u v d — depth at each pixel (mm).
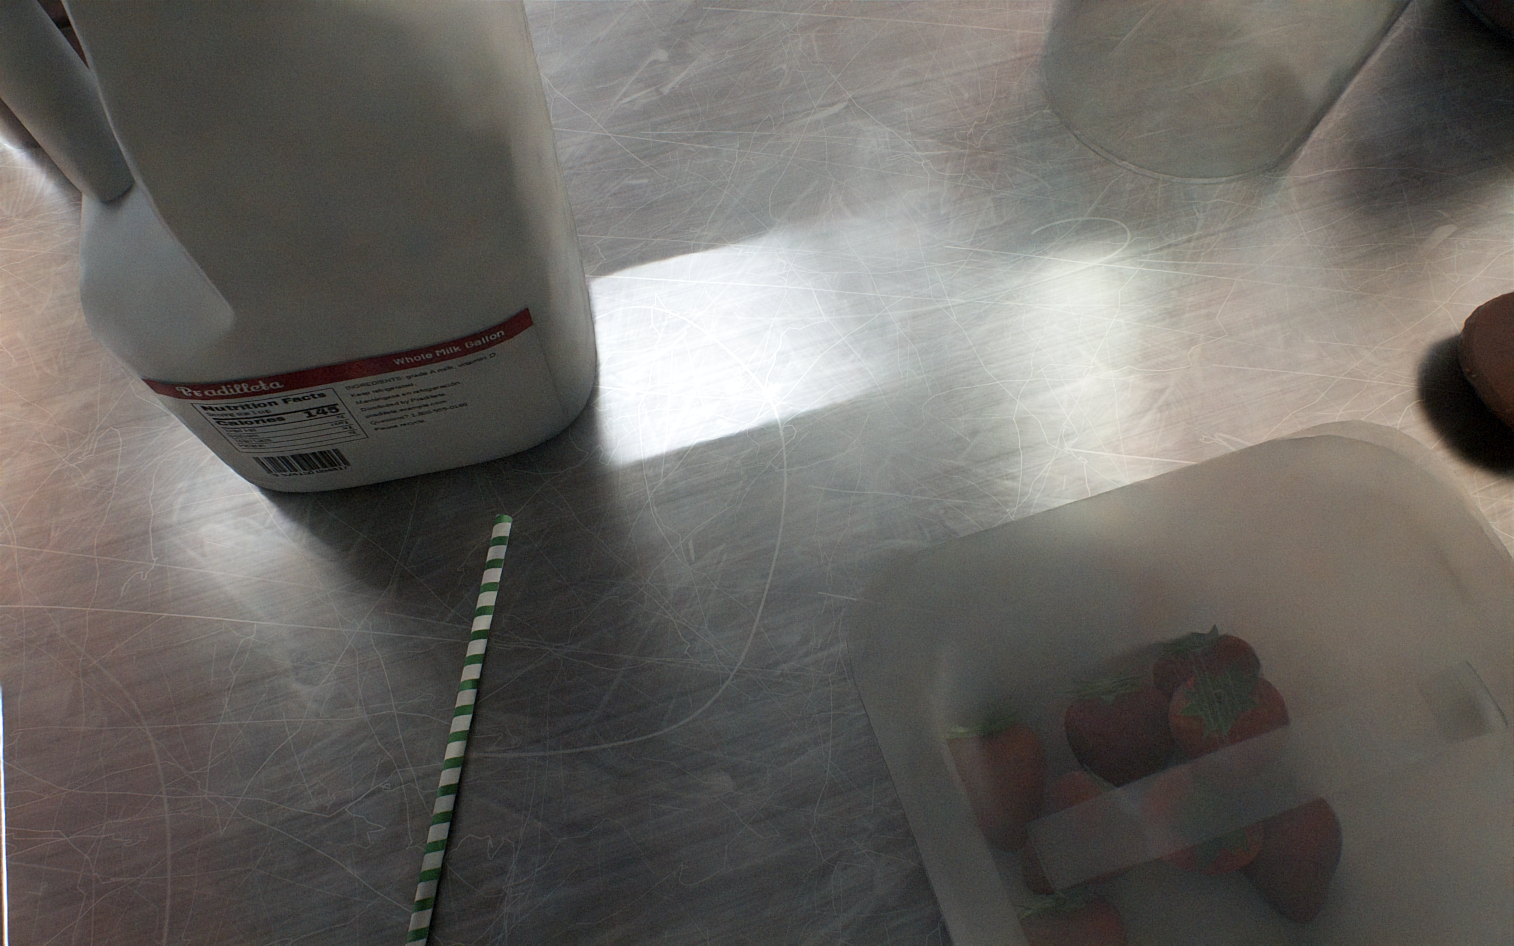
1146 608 369
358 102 236
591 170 452
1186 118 467
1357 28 492
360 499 385
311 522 381
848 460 393
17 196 444
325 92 233
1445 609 370
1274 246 437
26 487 386
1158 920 326
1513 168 456
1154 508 386
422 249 274
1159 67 480
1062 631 366
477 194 267
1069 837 306
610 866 332
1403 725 352
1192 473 392
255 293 273
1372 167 456
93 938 321
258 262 263
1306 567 376
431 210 263
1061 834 307
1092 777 314
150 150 232
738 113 466
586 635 364
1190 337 417
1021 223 441
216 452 358
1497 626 367
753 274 429
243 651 360
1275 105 471
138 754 345
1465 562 377
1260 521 384
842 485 389
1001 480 390
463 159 255
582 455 393
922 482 389
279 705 352
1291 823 308
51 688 354
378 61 234
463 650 361
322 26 228
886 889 329
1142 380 409
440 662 359
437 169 253
